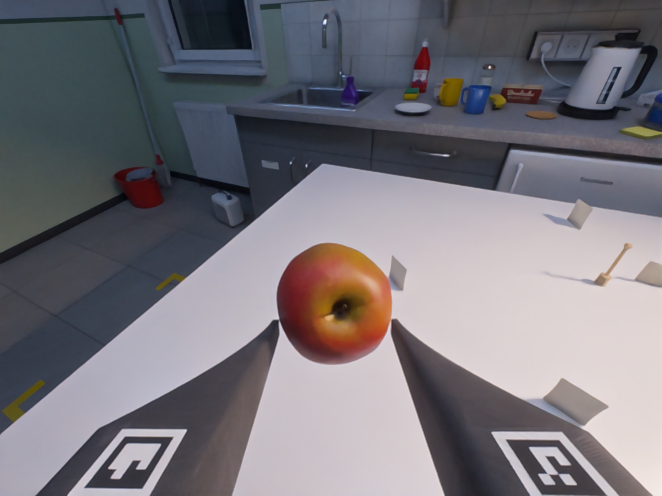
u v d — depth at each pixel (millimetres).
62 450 430
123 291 1757
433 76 1513
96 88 2256
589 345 525
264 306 628
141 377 514
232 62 2082
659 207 939
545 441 74
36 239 2153
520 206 893
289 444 424
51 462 419
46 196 2146
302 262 140
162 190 2787
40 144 2045
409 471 393
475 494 66
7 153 1910
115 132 2452
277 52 1805
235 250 783
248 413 102
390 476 390
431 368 108
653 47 963
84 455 74
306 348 134
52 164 2131
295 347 142
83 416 467
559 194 1041
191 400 92
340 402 467
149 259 1983
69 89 2112
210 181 2789
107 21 2214
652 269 611
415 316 591
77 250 2097
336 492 379
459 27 1358
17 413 1223
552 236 772
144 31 2148
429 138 1164
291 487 385
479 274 675
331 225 856
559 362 503
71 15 2023
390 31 1483
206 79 2149
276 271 712
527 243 754
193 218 2370
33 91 1947
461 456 74
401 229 826
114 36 2277
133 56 2330
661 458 393
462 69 1443
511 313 586
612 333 542
